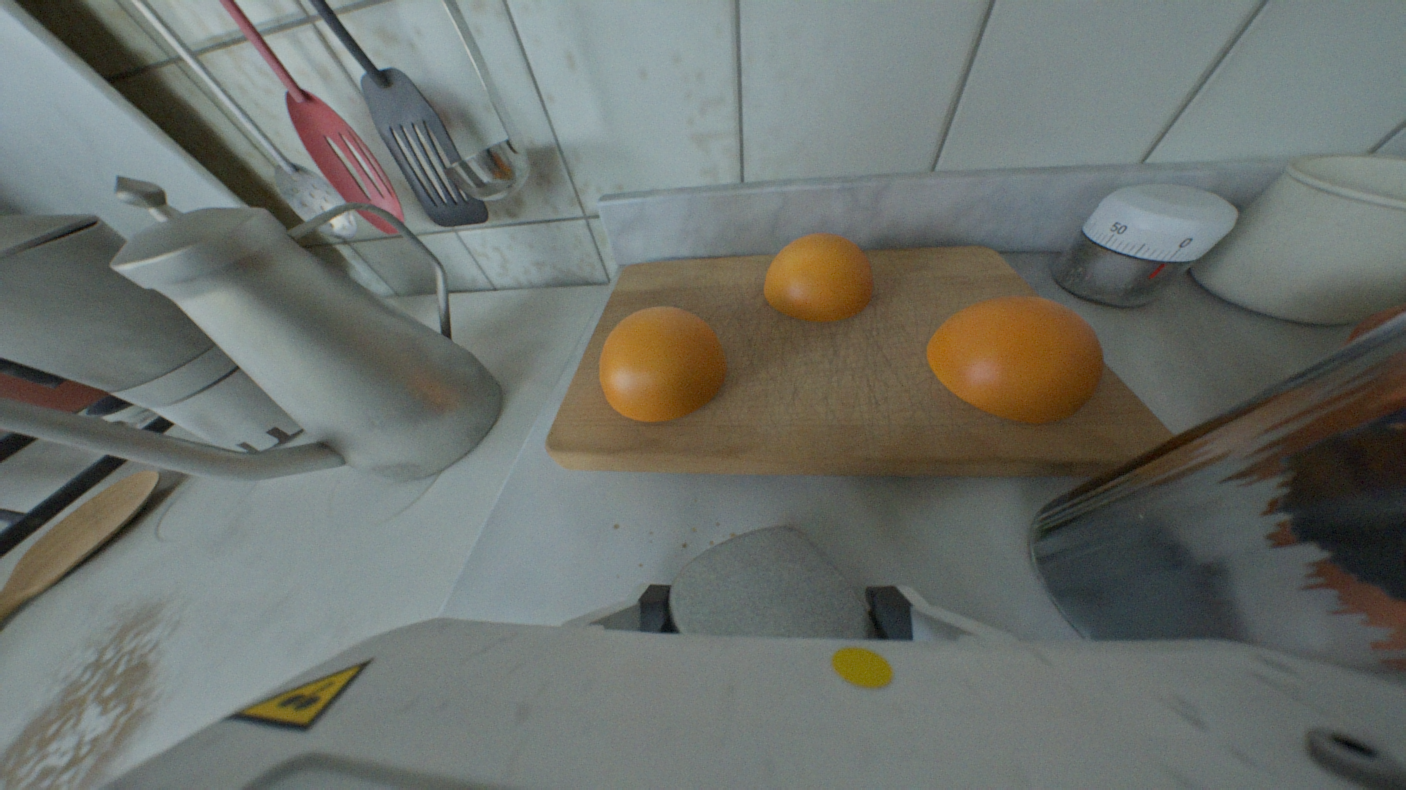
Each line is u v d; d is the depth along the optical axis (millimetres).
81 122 225
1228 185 203
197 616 159
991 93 201
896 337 185
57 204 287
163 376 180
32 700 140
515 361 266
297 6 199
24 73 202
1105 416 139
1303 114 185
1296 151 199
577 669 61
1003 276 212
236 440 216
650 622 104
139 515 205
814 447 146
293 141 265
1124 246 186
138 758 123
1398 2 148
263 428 221
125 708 135
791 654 62
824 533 139
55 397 224
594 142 249
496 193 221
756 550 125
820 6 181
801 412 159
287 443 234
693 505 153
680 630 97
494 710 51
